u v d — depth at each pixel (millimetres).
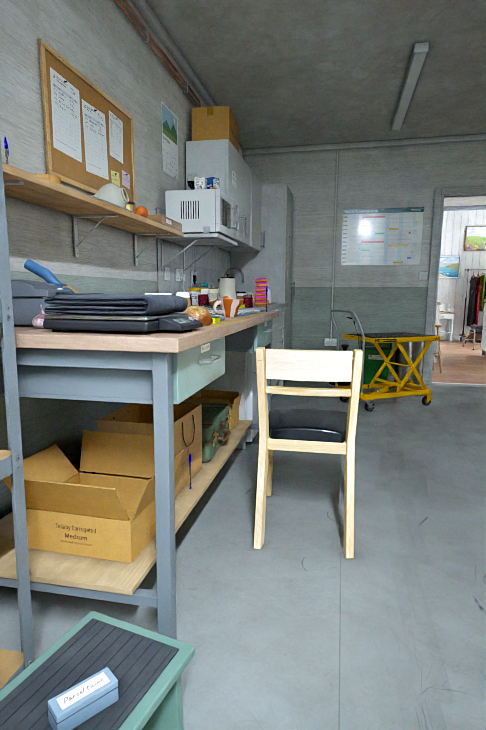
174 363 1203
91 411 2293
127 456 1706
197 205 2952
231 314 2051
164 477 1203
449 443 3224
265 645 1371
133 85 2616
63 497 1363
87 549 1423
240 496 2361
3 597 1583
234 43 3090
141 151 2742
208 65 3386
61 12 1960
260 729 1113
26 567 1196
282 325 4782
